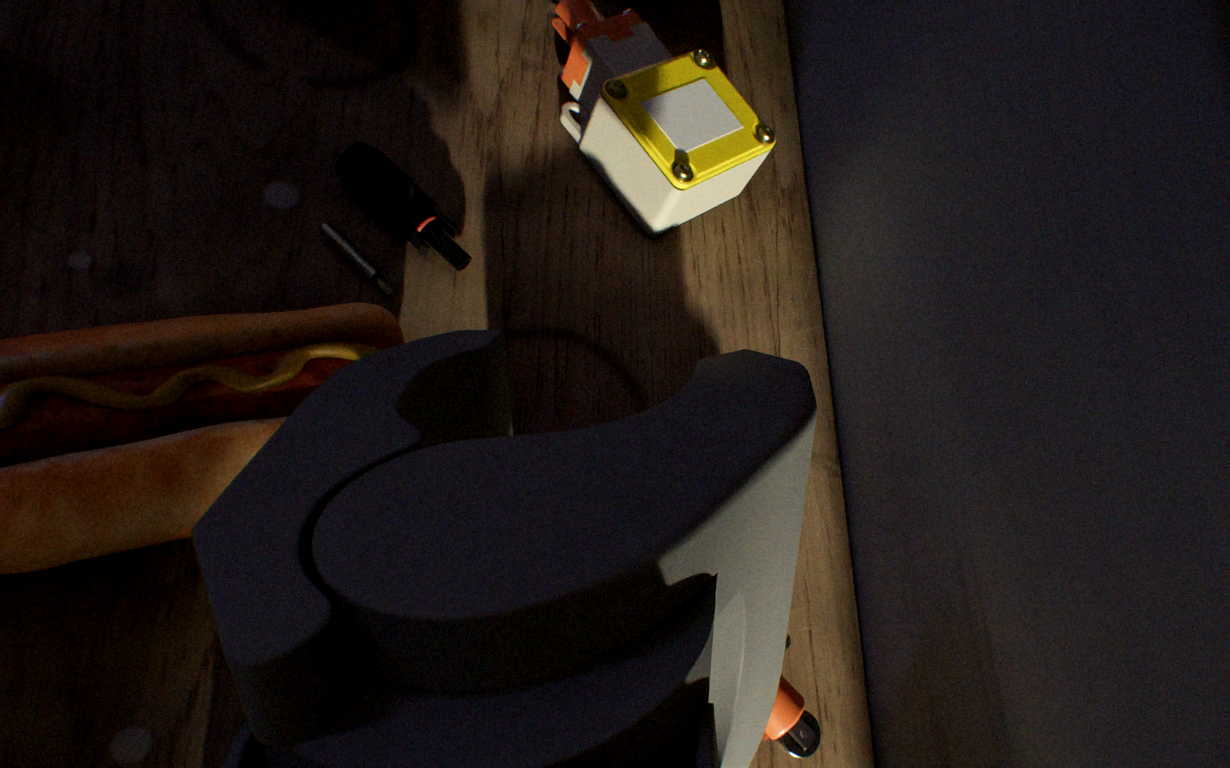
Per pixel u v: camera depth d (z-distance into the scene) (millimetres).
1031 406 239
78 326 239
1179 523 190
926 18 309
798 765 276
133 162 263
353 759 82
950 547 266
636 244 332
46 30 268
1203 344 189
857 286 338
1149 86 210
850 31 365
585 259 319
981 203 269
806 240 371
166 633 219
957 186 282
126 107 269
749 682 141
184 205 265
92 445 196
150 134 269
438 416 153
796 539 149
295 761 84
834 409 345
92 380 197
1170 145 203
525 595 87
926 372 288
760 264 354
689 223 347
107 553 203
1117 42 222
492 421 176
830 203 367
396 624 84
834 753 283
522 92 338
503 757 82
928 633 272
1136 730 195
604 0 378
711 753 95
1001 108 264
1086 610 213
